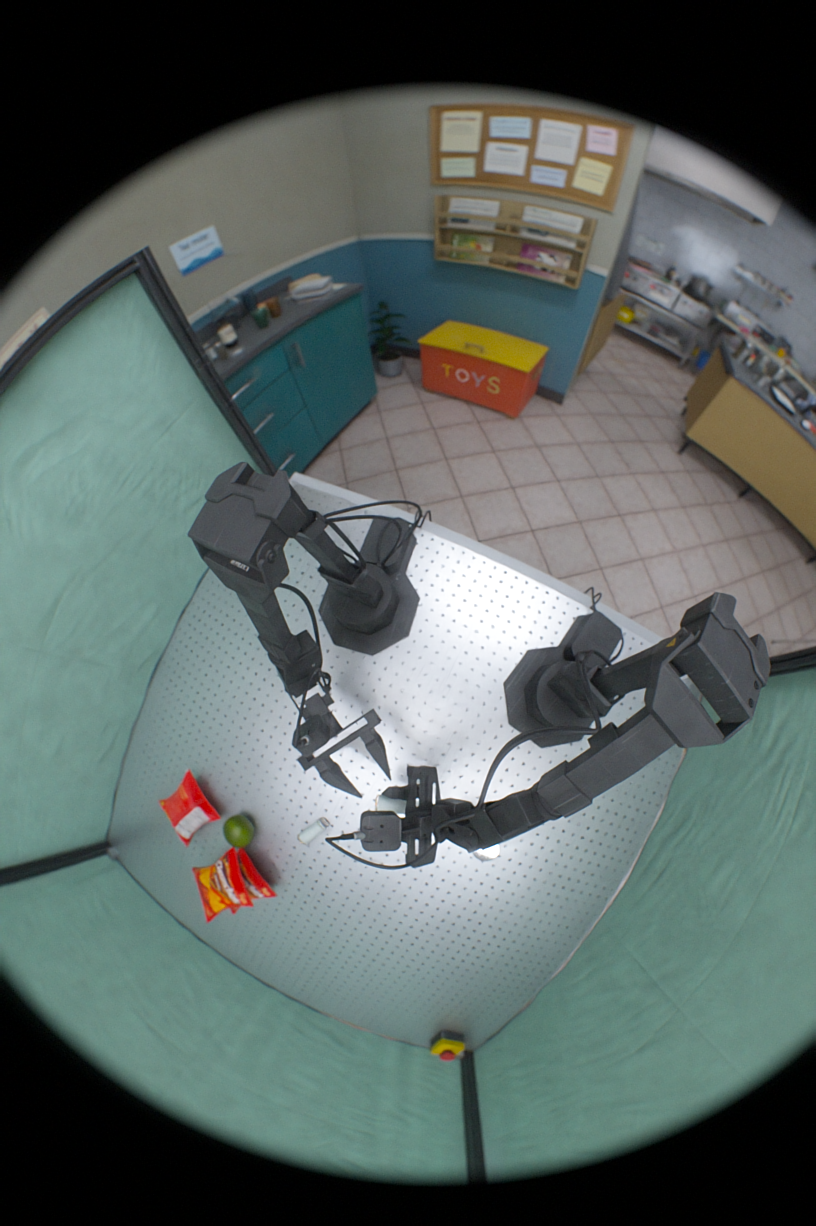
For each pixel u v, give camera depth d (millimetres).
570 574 1582
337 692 628
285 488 224
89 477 295
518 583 680
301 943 487
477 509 1667
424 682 633
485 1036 404
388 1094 201
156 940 360
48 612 301
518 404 1684
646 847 531
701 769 509
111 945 244
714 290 1284
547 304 1207
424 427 1818
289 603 671
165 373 318
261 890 482
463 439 1792
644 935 362
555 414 1870
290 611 667
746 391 1028
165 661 640
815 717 279
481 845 305
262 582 254
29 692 279
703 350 1907
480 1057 348
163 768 578
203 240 432
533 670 629
